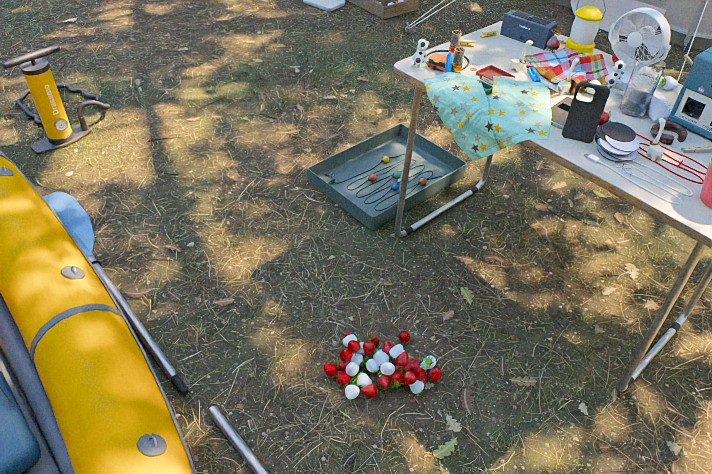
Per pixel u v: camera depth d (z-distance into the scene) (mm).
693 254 1289
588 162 1333
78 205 2187
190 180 2350
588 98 1555
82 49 3191
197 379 1676
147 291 1907
